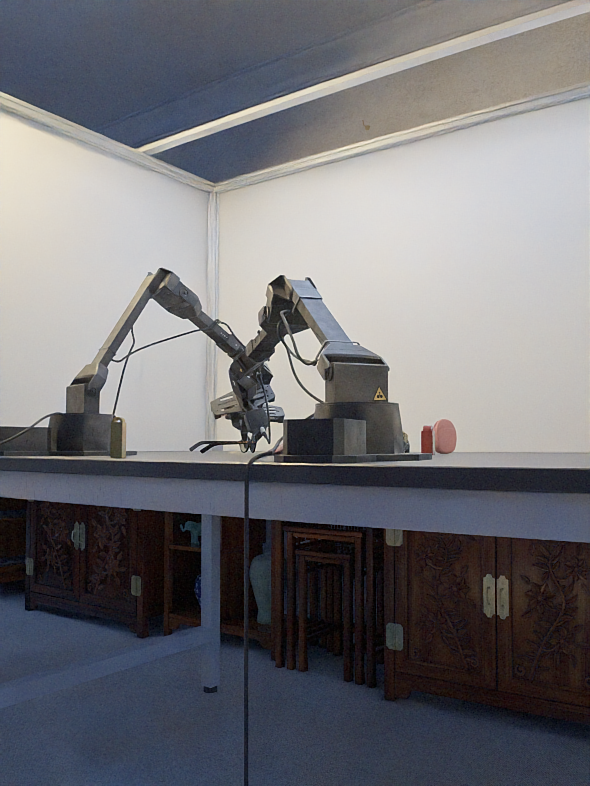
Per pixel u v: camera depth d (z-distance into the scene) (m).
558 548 2.024
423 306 2.060
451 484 0.731
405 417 2.072
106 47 3.088
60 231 2.024
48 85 3.416
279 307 1.282
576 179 1.824
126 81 3.392
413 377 2.065
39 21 2.878
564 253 1.832
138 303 1.494
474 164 1.994
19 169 1.920
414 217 2.095
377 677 2.536
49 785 1.695
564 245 1.834
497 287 1.933
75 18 2.863
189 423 2.424
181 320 2.415
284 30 2.971
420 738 1.993
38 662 2.683
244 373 1.533
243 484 0.905
